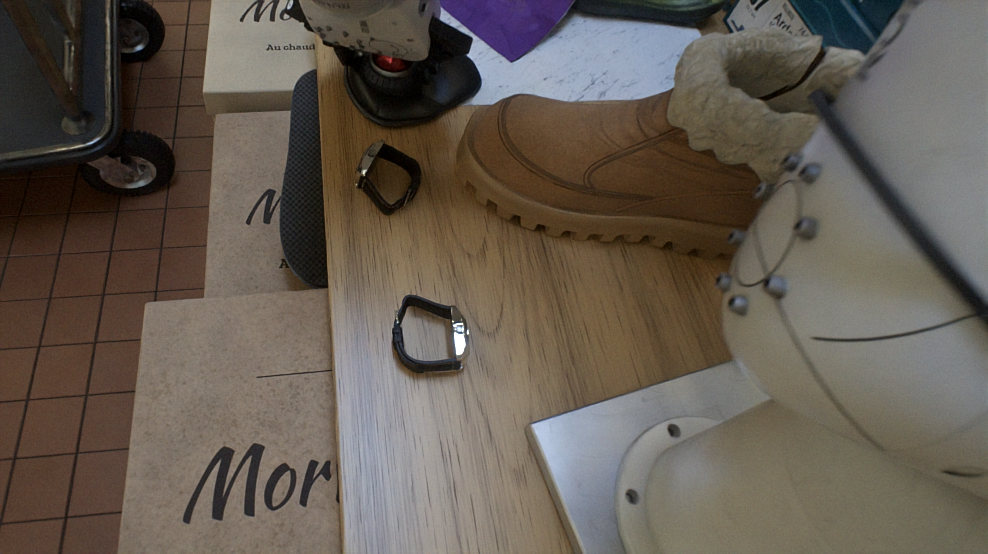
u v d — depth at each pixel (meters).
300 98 0.714
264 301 0.541
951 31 0.136
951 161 0.129
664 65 0.638
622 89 0.615
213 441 0.475
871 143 0.150
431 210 0.523
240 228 0.722
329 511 0.453
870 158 0.149
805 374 0.160
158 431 0.476
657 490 0.366
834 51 0.412
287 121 0.817
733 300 0.183
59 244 1.374
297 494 0.458
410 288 0.481
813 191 0.166
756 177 0.422
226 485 0.458
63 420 1.168
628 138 0.445
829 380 0.155
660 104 0.437
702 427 0.406
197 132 1.573
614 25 0.670
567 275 0.495
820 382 0.157
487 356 0.454
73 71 1.188
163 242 1.392
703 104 0.392
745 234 0.206
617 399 0.424
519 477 0.408
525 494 0.403
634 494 0.386
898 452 0.160
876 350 0.143
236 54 0.860
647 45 0.654
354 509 0.392
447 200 0.530
